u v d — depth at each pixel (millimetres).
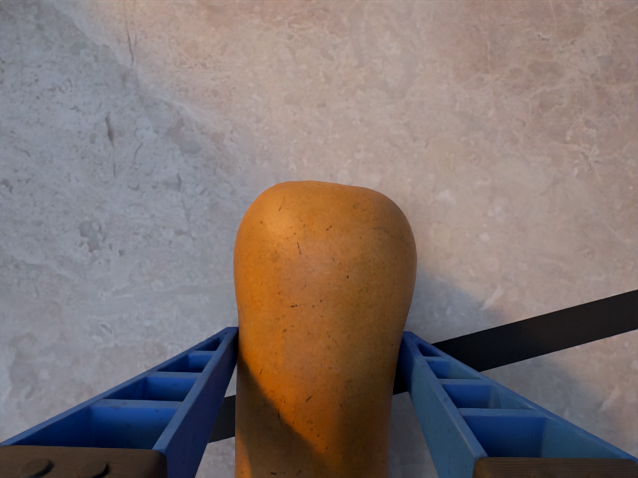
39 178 176
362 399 121
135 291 170
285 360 119
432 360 121
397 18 186
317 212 118
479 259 173
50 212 174
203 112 180
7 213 174
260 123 180
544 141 180
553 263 173
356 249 116
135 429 90
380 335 122
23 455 72
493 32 186
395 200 176
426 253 173
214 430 164
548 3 188
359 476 120
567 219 176
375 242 118
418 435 165
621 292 172
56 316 169
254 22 185
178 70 182
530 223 175
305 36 185
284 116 180
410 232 132
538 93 183
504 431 91
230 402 165
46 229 173
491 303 171
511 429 91
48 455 72
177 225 174
